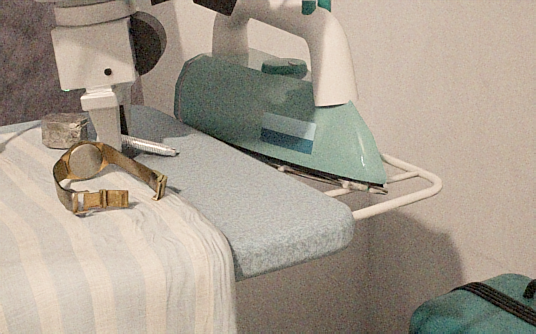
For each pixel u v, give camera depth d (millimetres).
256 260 562
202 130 827
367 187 691
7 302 470
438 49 1431
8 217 595
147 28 672
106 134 690
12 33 1056
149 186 633
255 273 567
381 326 1726
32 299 477
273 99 749
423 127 1503
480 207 1413
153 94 1381
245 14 801
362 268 1727
